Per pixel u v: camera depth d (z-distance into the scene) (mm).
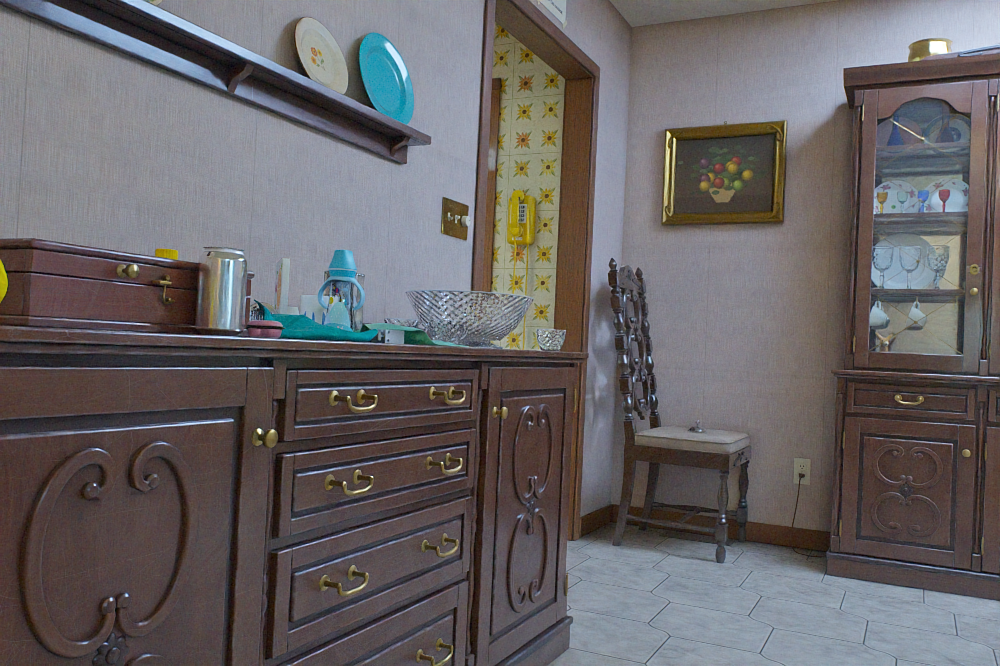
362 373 1439
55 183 1428
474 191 2765
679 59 4059
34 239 965
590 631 2484
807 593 3003
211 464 1126
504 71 3964
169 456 1052
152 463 1038
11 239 977
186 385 1082
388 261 2331
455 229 2648
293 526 1291
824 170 3749
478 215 2766
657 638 2450
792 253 3794
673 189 4031
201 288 1164
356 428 1428
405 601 1608
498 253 3938
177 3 1648
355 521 1455
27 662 899
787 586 3084
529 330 3852
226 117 1773
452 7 2599
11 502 877
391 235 2340
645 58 4134
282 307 1584
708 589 2995
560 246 3737
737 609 2771
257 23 1846
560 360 2189
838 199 3719
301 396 1299
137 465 1009
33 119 1389
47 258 984
